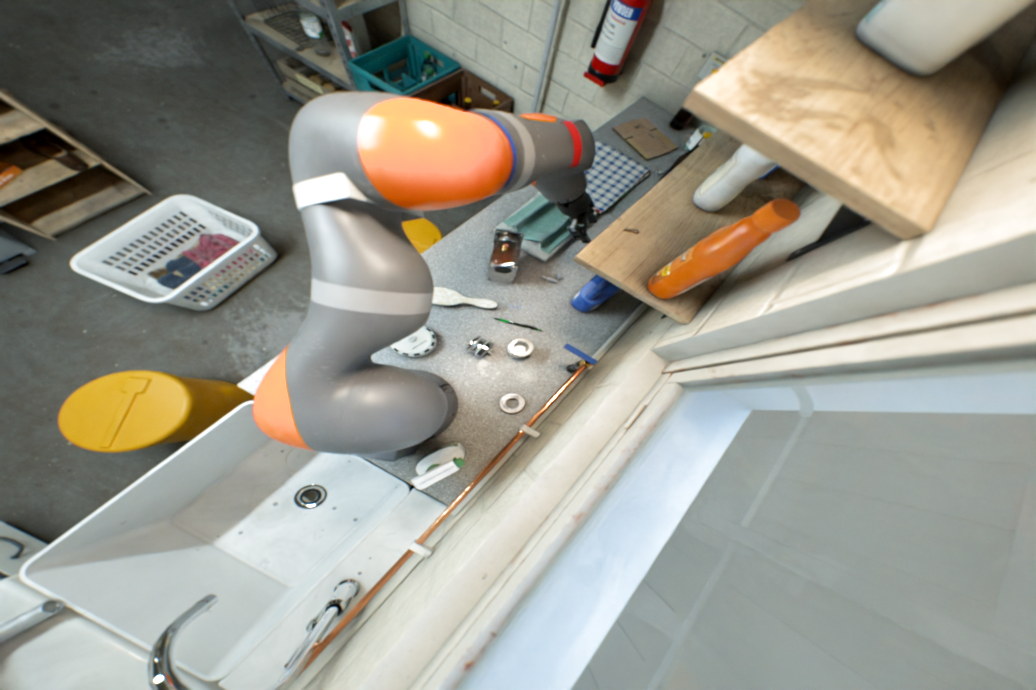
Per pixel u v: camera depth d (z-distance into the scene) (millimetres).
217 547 957
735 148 713
